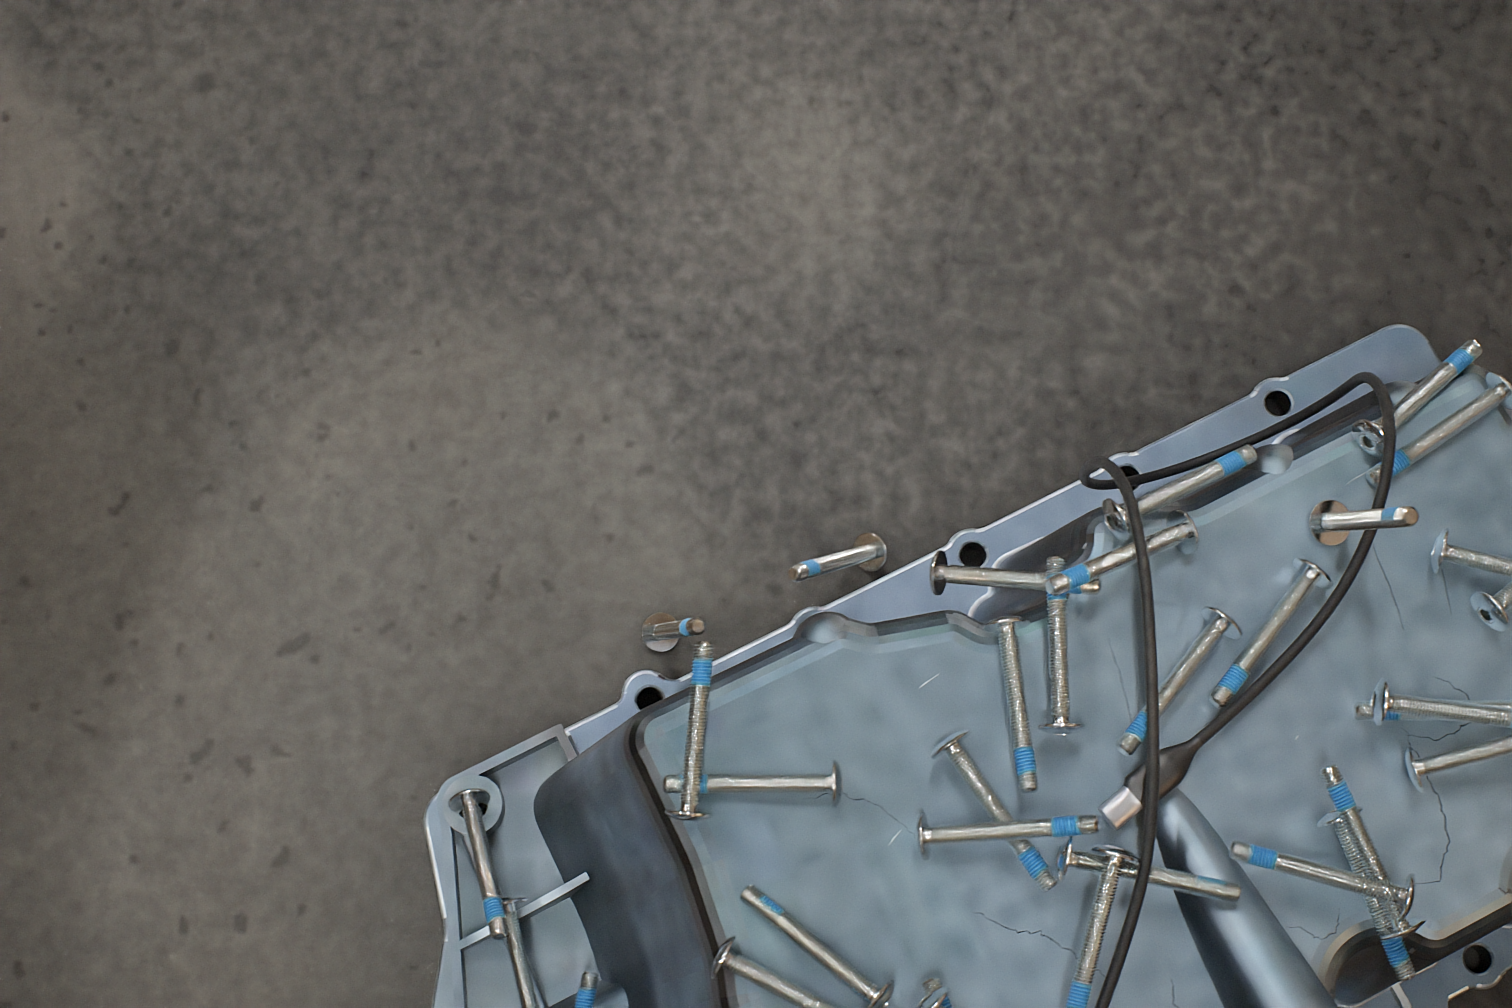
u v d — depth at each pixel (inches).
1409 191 33.48
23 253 32.89
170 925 30.63
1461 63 33.99
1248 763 26.66
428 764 31.20
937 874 26.28
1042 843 26.39
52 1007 30.35
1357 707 26.63
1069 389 32.66
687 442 32.37
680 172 33.36
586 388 32.54
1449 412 27.74
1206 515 27.38
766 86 33.71
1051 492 32.28
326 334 32.66
